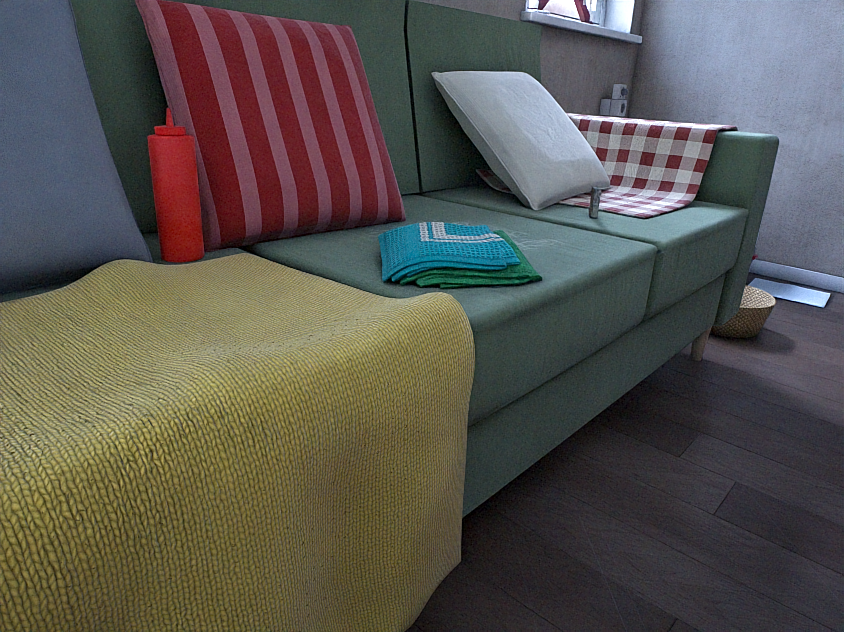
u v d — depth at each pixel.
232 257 0.773
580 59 2.228
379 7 1.168
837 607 0.822
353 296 0.652
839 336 1.810
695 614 0.806
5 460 0.342
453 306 0.579
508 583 0.847
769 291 2.182
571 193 1.312
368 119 0.985
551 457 1.147
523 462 0.854
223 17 0.851
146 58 0.862
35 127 0.639
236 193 0.815
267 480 0.418
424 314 0.554
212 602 0.407
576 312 0.782
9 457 0.345
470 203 1.248
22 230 0.613
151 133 0.877
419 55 1.272
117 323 0.557
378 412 0.492
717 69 2.353
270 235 0.868
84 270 0.673
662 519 0.989
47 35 0.675
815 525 0.985
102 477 0.344
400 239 0.784
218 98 0.814
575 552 0.910
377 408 0.490
